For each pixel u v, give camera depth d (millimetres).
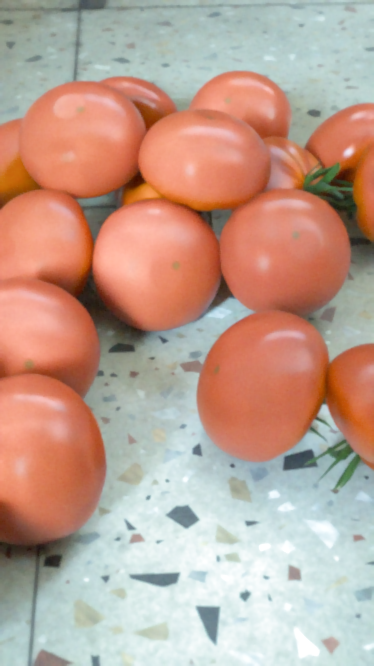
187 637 368
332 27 870
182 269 478
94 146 492
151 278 475
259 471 436
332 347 507
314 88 766
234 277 489
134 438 453
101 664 358
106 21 877
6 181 545
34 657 360
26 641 366
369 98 752
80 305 442
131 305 483
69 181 500
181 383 484
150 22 876
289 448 403
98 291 496
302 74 787
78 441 368
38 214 482
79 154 492
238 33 857
